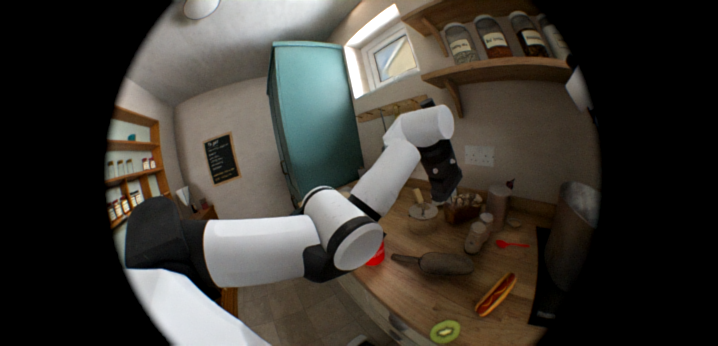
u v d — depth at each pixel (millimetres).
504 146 359
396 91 732
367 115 979
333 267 149
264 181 1675
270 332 547
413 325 169
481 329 82
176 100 640
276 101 943
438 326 129
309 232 163
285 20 616
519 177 319
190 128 950
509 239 248
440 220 487
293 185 1219
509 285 119
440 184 305
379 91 833
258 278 110
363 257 169
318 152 987
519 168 314
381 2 467
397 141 239
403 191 820
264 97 1505
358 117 1068
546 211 188
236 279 93
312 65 849
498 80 278
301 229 161
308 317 763
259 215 1662
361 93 1078
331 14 689
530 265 120
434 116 210
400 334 345
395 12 506
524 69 123
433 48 444
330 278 154
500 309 93
